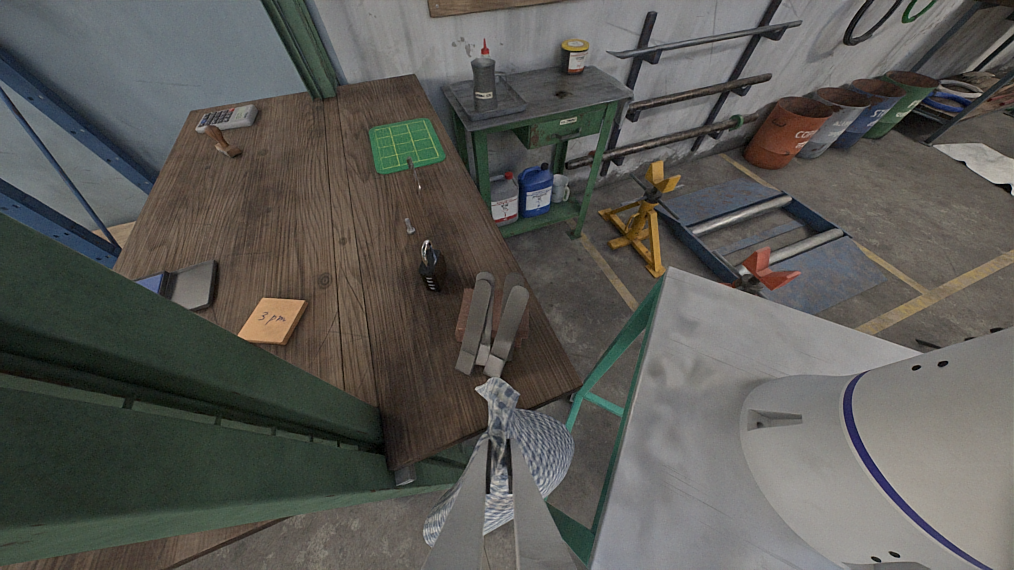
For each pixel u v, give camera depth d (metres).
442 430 0.372
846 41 1.836
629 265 1.762
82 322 0.113
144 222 0.606
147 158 1.100
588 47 1.261
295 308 0.468
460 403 0.391
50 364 0.112
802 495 0.282
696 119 2.024
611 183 2.213
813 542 0.286
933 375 0.213
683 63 1.644
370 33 1.063
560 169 1.857
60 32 0.821
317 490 0.215
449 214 0.606
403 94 0.937
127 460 0.113
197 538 0.315
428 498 1.121
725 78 1.839
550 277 1.719
